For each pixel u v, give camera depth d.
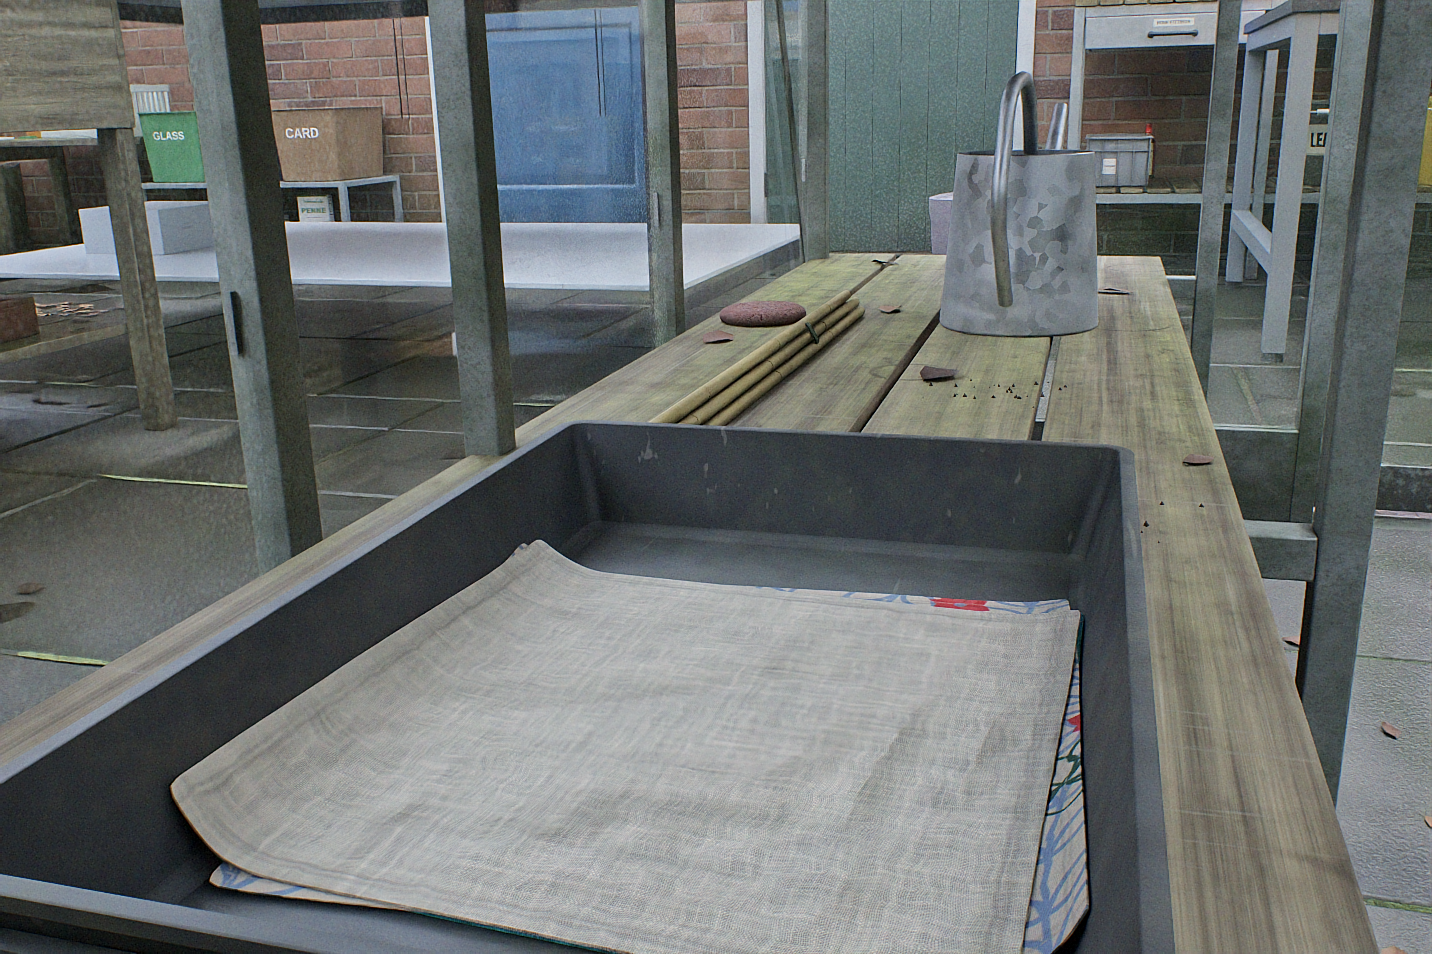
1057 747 0.363
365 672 0.399
